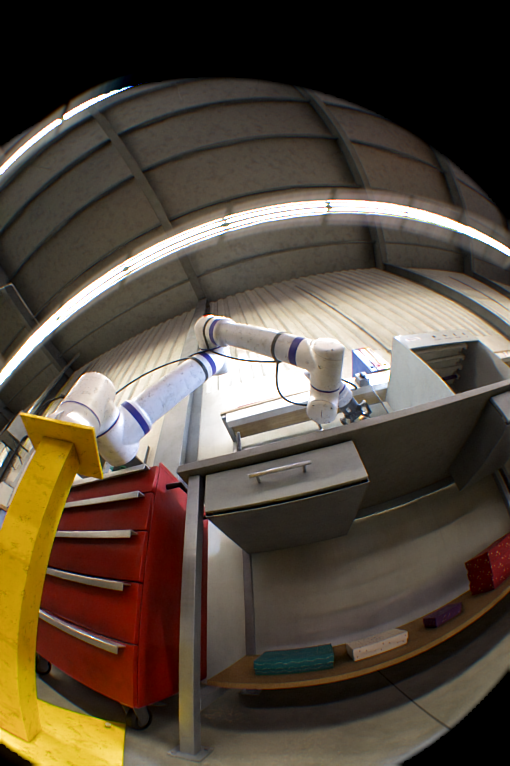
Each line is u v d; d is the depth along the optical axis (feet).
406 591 2.220
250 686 1.212
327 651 1.448
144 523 2.059
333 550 3.260
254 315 11.463
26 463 11.312
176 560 2.320
